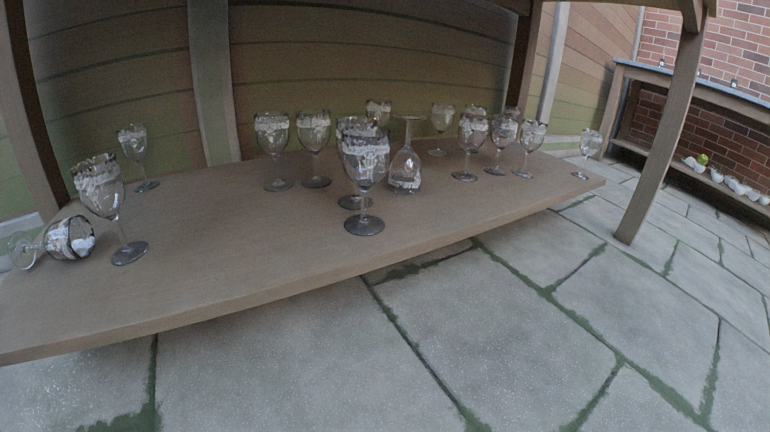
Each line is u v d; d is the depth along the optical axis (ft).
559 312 1.711
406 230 1.414
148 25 1.399
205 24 1.589
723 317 1.483
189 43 1.608
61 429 0.602
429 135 3.428
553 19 3.528
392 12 2.397
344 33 2.293
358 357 1.388
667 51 4.856
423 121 3.275
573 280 2.013
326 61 2.352
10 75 0.699
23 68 0.780
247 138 2.323
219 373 1.178
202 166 2.202
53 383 0.763
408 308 1.725
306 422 1.045
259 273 1.050
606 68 5.136
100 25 1.163
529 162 2.739
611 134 6.926
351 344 1.457
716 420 0.794
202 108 1.900
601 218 3.068
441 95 3.219
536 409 1.124
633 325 1.561
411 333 1.554
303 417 1.064
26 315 0.562
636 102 5.962
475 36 3.019
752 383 0.884
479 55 3.196
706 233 2.963
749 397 0.813
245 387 1.143
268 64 2.100
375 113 2.250
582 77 4.716
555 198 1.974
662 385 1.105
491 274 2.058
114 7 1.163
